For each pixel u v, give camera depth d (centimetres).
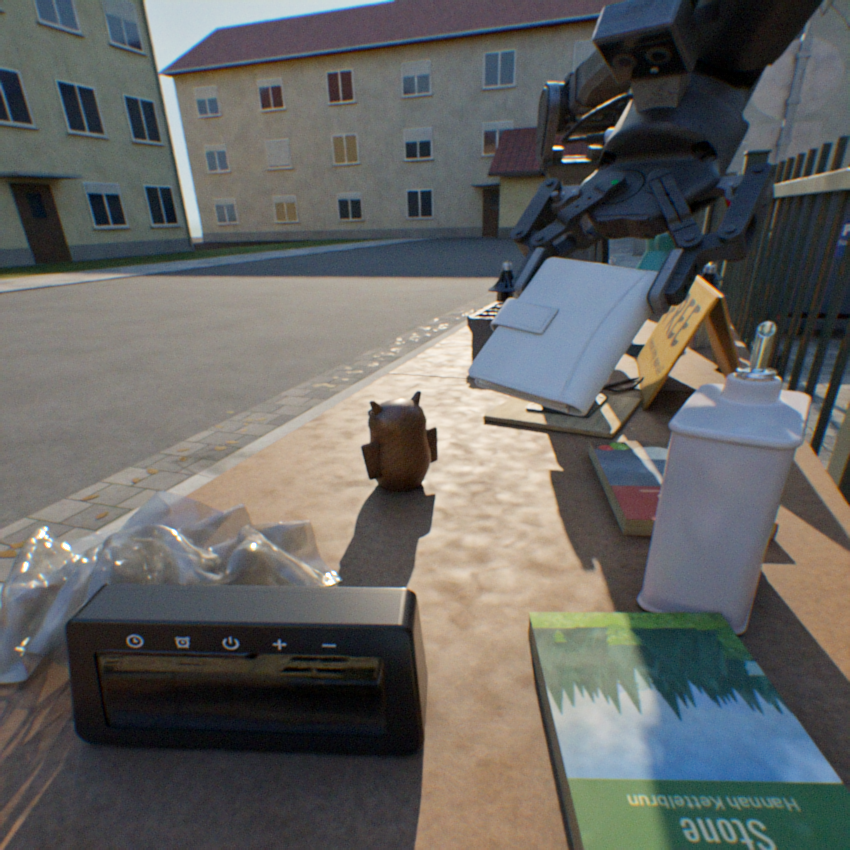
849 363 351.1
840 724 30.0
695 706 28.9
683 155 35.1
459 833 25.2
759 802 24.1
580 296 35.1
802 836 22.8
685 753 26.4
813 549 45.3
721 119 34.1
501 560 45.1
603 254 74.9
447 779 27.6
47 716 31.9
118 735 29.4
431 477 59.9
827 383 312.9
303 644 27.5
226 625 27.6
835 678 32.9
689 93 34.2
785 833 22.9
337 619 27.6
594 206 36.7
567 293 35.6
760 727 27.6
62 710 32.2
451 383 93.5
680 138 34.1
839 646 35.3
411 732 28.2
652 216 34.6
